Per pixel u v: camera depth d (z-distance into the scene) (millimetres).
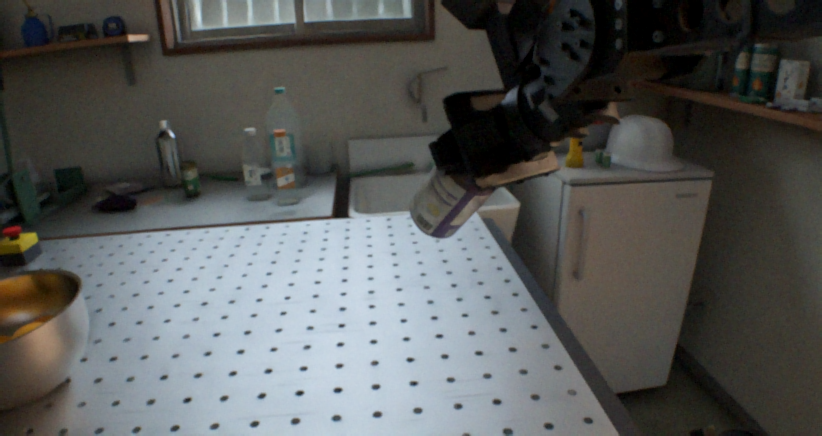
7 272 952
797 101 1077
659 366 1630
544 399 587
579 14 278
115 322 767
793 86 1140
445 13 1607
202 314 791
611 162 1456
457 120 412
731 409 1565
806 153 1210
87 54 1491
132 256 1018
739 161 1480
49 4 1408
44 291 681
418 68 1669
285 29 1667
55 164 1615
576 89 335
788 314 1314
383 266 946
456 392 605
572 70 296
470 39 1652
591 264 1420
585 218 1313
